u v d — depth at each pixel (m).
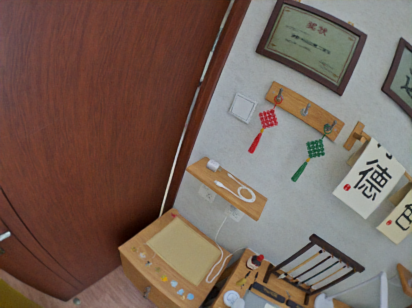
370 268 0.421
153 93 0.474
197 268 0.678
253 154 0.607
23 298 0.327
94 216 0.531
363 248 0.437
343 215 0.472
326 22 0.320
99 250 0.666
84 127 0.341
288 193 0.575
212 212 0.810
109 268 0.864
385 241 0.373
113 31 0.258
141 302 0.829
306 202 0.545
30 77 0.169
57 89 0.233
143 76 0.405
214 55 0.547
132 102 0.429
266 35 0.428
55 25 0.153
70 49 0.209
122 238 0.810
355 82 0.346
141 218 0.877
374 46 0.265
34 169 0.258
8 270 0.200
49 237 0.361
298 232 0.593
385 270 0.370
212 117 0.650
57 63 0.203
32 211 0.281
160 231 0.773
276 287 0.571
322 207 0.514
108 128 0.408
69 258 0.486
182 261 0.684
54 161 0.303
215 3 0.405
